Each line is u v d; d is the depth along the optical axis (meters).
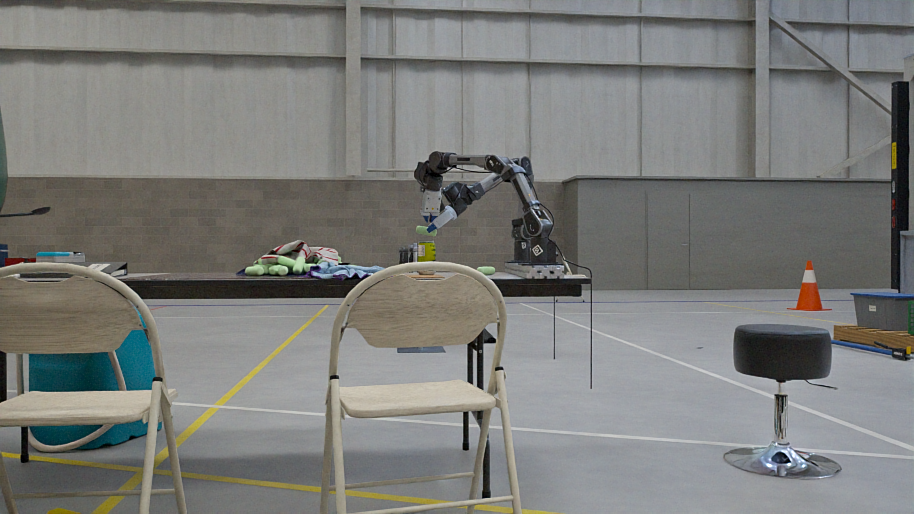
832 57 17.986
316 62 16.661
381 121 16.868
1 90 16.012
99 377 3.051
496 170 2.545
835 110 17.993
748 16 17.717
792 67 17.639
